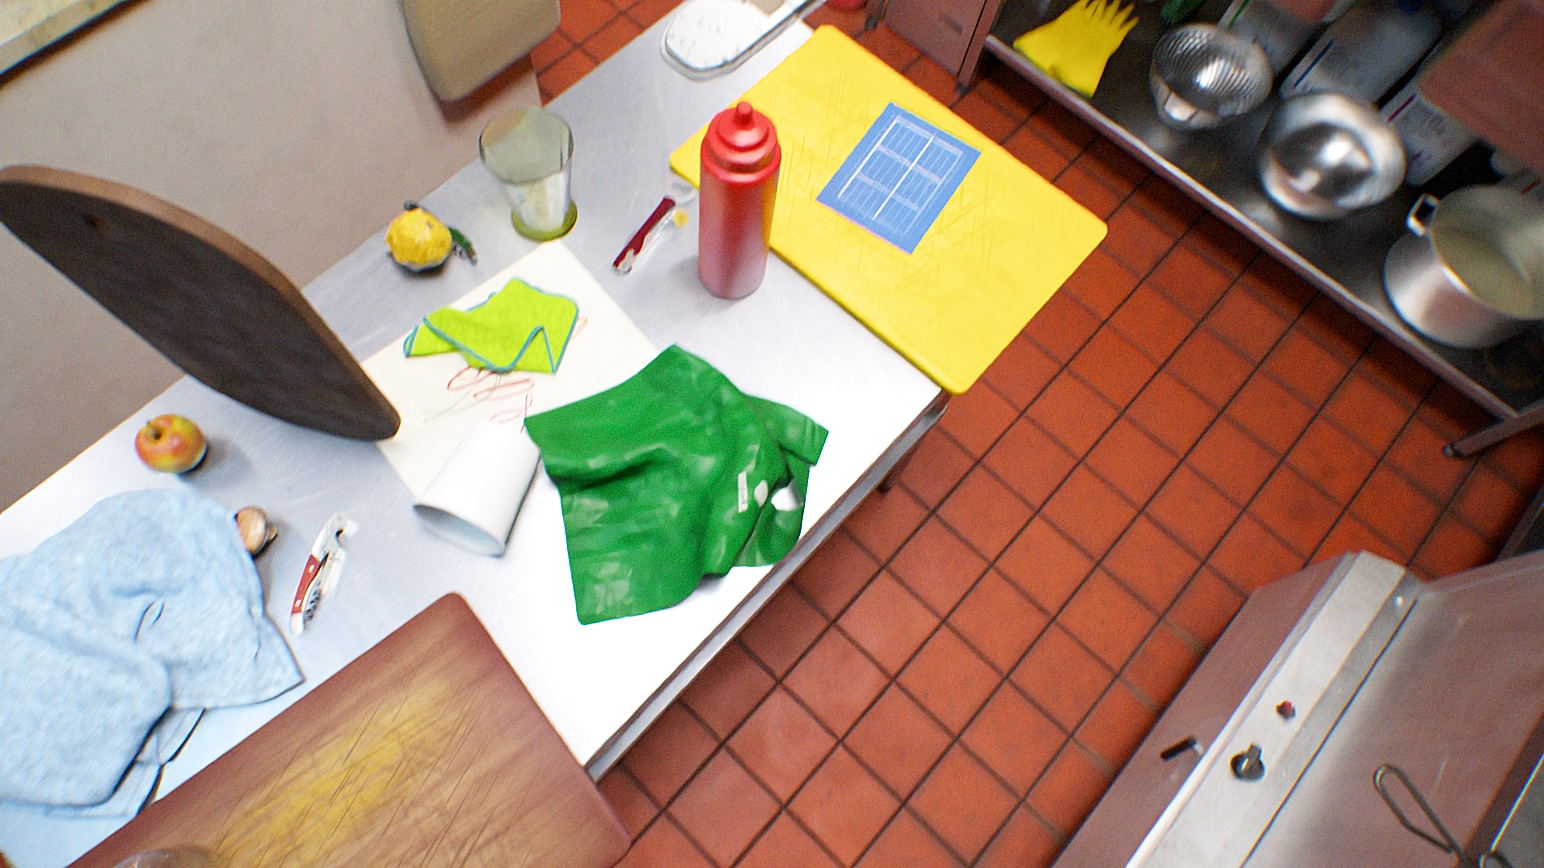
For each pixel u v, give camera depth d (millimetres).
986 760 1711
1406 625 1285
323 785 803
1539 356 1849
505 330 949
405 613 871
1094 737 1735
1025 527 1882
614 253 1025
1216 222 2177
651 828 1644
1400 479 1957
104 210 574
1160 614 1828
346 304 987
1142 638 1808
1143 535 1885
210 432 928
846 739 1714
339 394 802
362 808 797
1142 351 2044
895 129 1088
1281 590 1506
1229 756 1246
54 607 792
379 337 975
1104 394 1999
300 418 901
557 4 1776
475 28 1653
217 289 648
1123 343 2047
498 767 814
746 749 1700
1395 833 979
